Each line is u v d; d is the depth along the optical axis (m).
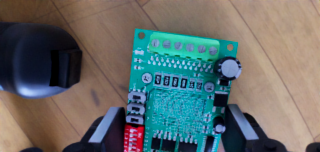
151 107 0.111
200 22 0.119
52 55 0.110
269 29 0.114
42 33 0.099
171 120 0.111
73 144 0.077
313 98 0.117
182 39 0.092
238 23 0.116
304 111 0.119
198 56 0.094
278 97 0.120
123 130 0.112
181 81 0.106
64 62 0.100
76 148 0.072
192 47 0.093
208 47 0.092
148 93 0.110
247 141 0.077
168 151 0.110
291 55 0.115
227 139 0.101
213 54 0.093
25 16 0.131
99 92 0.133
